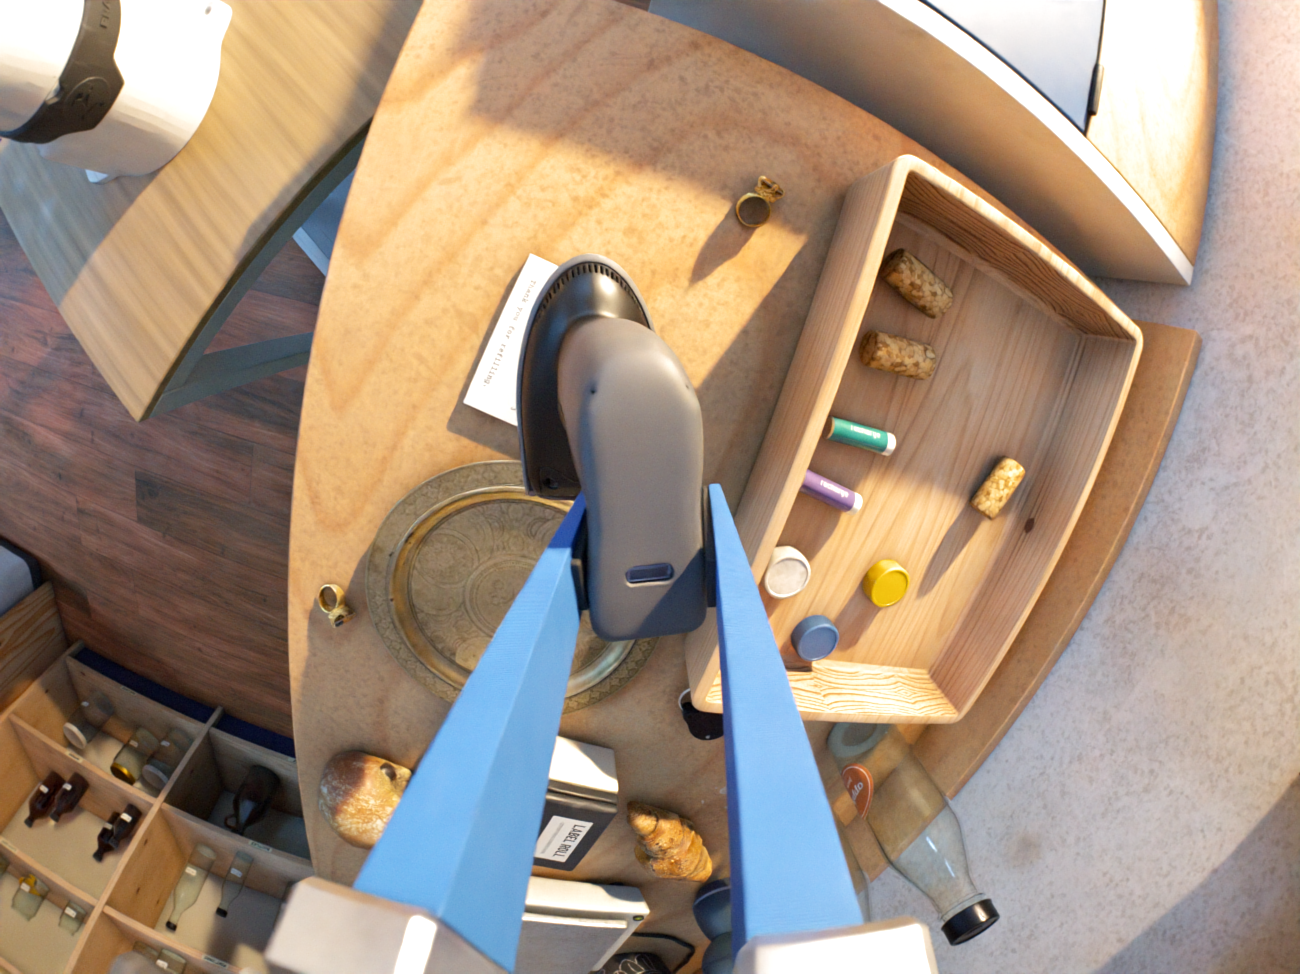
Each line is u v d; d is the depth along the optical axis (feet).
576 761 1.174
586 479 0.332
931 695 1.236
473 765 0.186
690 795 1.406
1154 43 0.620
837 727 1.364
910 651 1.274
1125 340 0.892
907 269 0.845
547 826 1.071
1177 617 0.830
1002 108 0.737
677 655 1.201
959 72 0.701
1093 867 0.780
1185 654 0.780
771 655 0.236
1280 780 0.443
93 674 3.765
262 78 0.833
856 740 1.399
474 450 0.974
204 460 3.619
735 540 0.339
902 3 0.611
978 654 1.173
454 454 0.971
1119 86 0.669
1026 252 0.781
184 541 3.829
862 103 0.989
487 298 0.880
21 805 2.503
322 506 0.969
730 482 1.063
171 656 4.225
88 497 3.499
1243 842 0.461
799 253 0.917
